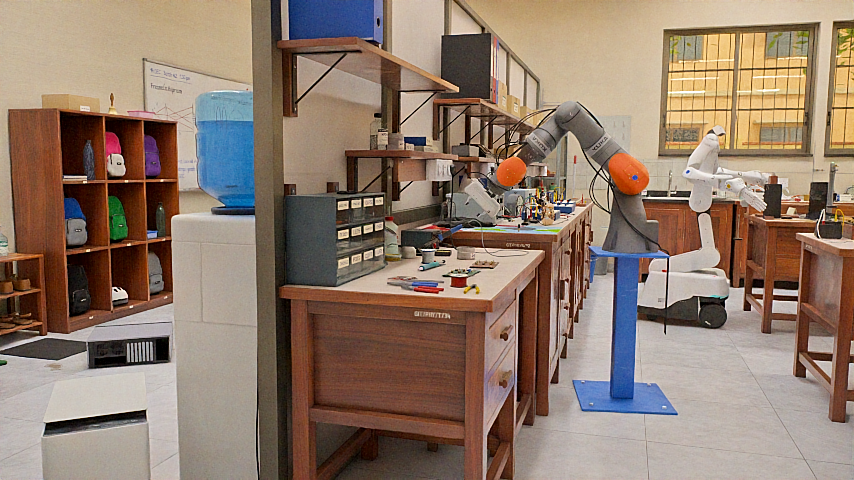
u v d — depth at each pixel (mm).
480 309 1819
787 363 3969
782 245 4618
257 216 1963
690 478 2468
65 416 1778
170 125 5527
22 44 4590
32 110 4420
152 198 5646
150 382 3521
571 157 7492
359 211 2165
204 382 2161
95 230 4865
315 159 2249
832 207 4830
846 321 2985
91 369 3739
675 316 4887
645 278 7091
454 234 3093
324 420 2023
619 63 7252
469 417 1884
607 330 4756
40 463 2549
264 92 1918
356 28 1909
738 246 6512
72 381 2069
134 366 3802
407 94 3152
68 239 4602
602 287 6519
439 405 1949
